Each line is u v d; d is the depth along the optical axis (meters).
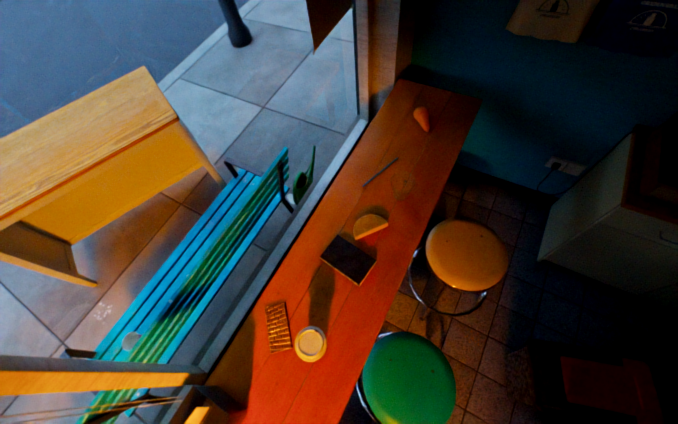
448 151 1.320
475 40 1.491
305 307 1.071
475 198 2.200
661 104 1.315
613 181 1.416
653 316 1.702
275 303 1.092
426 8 1.487
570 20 1.198
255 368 0.996
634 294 1.675
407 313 1.877
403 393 1.132
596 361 1.227
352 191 1.283
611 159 1.527
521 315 1.790
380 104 1.807
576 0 1.141
